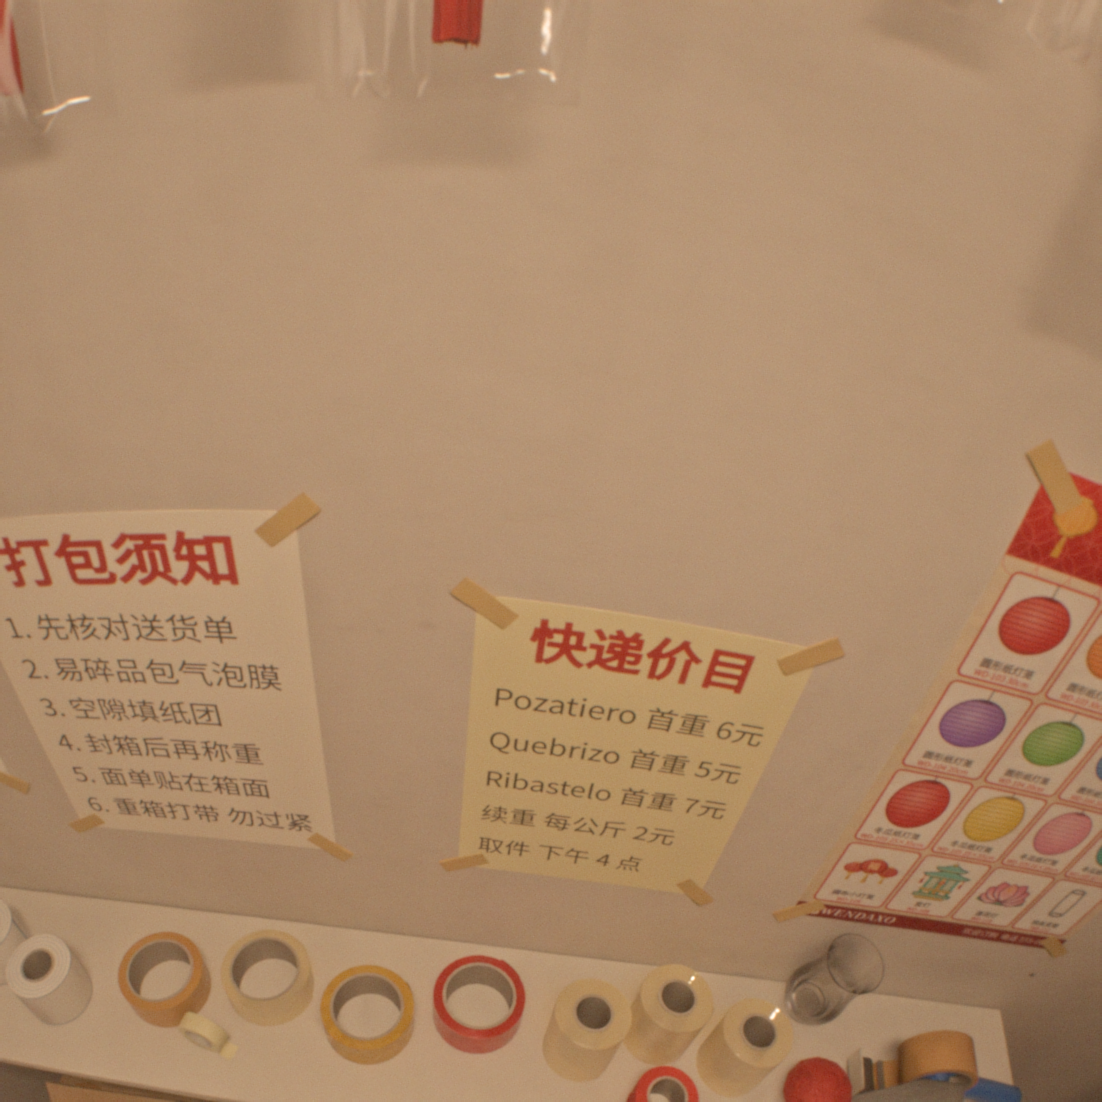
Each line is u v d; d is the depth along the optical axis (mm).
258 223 320
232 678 639
